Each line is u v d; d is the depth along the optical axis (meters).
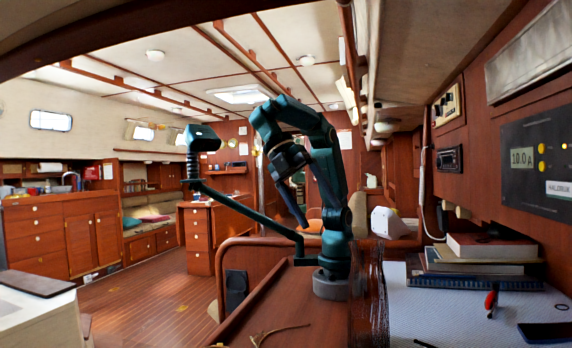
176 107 3.814
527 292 0.681
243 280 1.227
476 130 0.586
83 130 2.905
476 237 0.900
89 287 2.637
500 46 0.436
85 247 2.737
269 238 1.191
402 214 1.787
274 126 0.594
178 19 0.216
